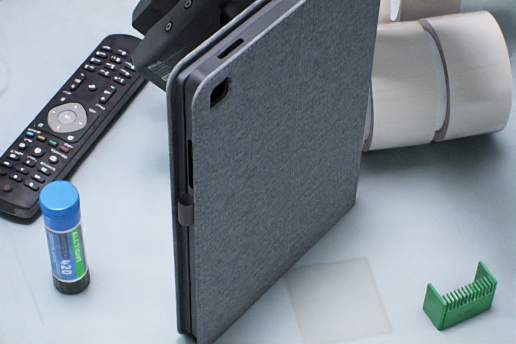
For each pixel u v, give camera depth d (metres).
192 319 0.843
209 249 0.780
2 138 0.979
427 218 0.938
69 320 0.872
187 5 0.854
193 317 0.840
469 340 0.870
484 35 0.930
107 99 0.980
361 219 0.936
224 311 0.850
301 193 0.850
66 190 0.826
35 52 1.041
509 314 0.884
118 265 0.903
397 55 0.916
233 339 0.866
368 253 0.916
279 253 0.875
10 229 0.922
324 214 0.904
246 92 0.711
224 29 0.694
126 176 0.957
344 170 0.891
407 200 0.948
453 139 0.964
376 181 0.960
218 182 0.741
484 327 0.877
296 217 0.865
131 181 0.954
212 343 0.862
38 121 0.964
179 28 0.851
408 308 0.885
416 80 0.914
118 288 0.891
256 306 0.884
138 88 1.017
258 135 0.751
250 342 0.864
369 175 0.963
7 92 1.011
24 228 0.923
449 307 0.860
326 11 0.738
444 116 0.992
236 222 0.791
